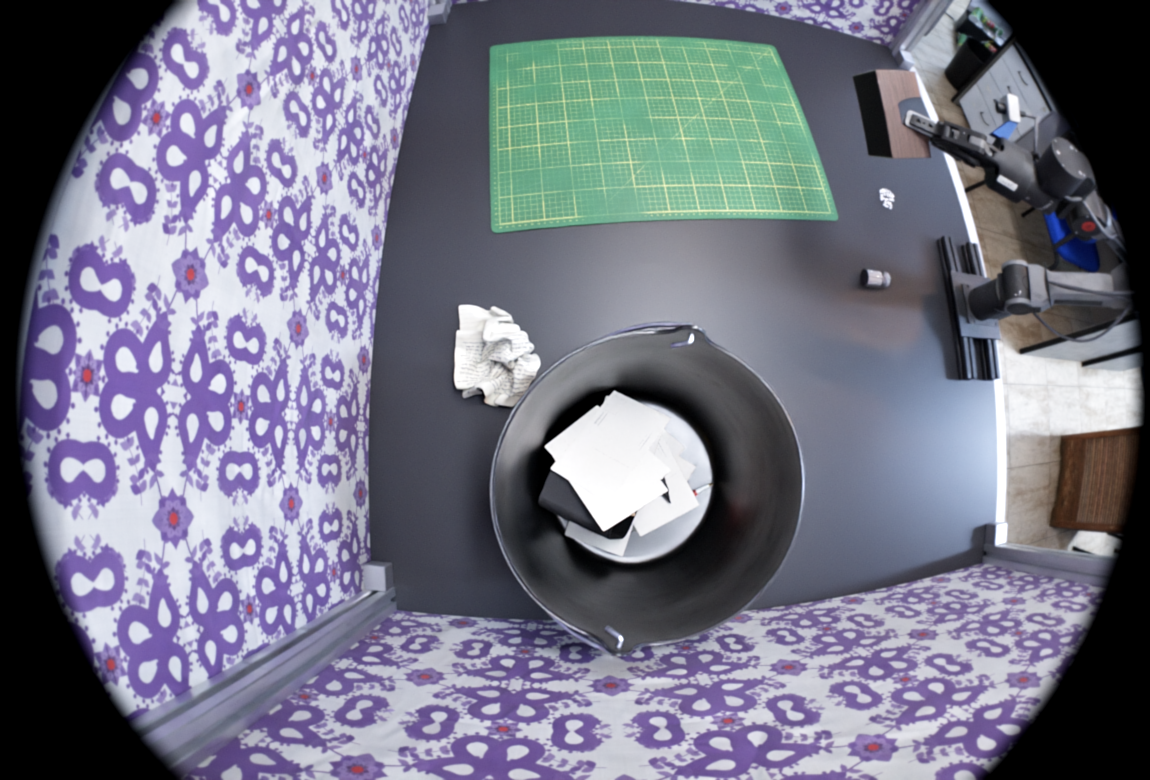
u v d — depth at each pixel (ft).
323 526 1.844
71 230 0.565
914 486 2.358
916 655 1.361
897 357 2.452
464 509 2.348
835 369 2.441
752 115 2.638
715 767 0.958
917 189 2.604
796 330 2.467
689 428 2.386
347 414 2.148
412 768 0.932
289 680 1.209
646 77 2.668
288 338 1.618
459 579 2.302
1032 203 1.246
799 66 2.721
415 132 2.620
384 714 1.200
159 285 0.908
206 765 0.663
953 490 2.352
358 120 2.001
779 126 2.631
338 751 0.937
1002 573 1.970
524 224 2.526
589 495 1.977
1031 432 4.994
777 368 2.440
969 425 2.402
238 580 1.207
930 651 1.356
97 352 0.699
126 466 0.791
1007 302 1.981
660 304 2.479
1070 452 4.689
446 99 2.653
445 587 2.296
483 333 2.295
